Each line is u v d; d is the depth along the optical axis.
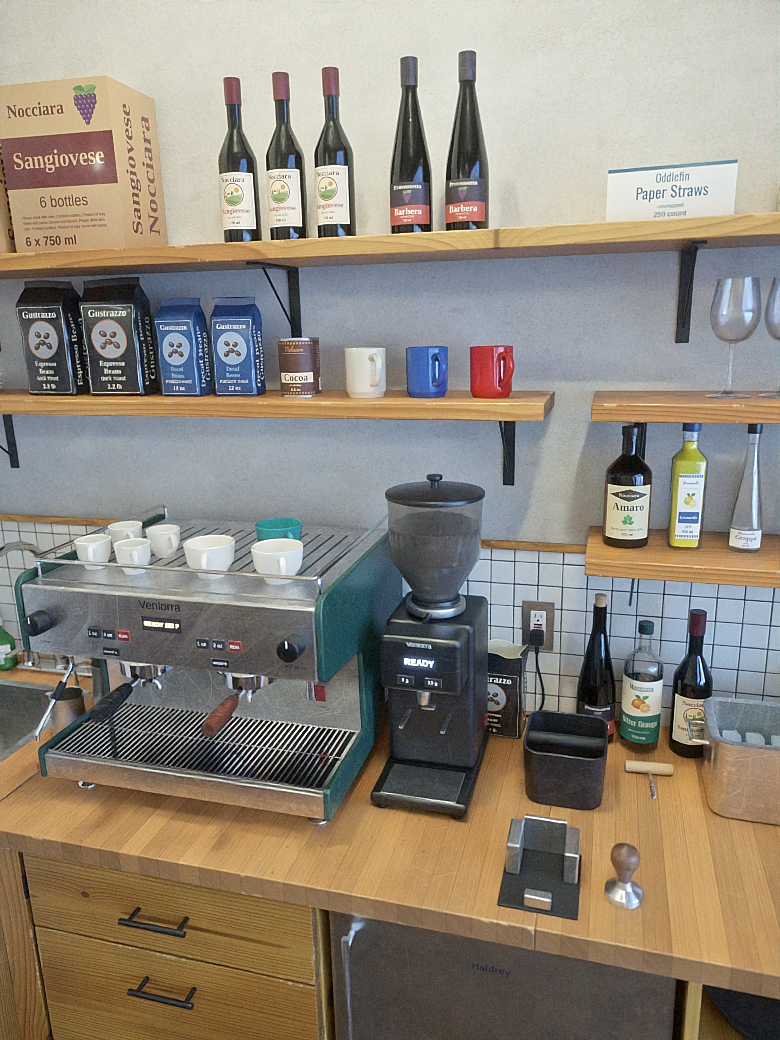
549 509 1.616
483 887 1.202
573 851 1.194
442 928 1.164
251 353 1.551
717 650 1.589
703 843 1.291
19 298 1.663
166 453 1.829
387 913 1.185
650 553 1.404
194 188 1.646
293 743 1.426
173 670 1.551
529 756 1.381
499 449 1.612
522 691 1.608
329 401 1.440
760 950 1.075
